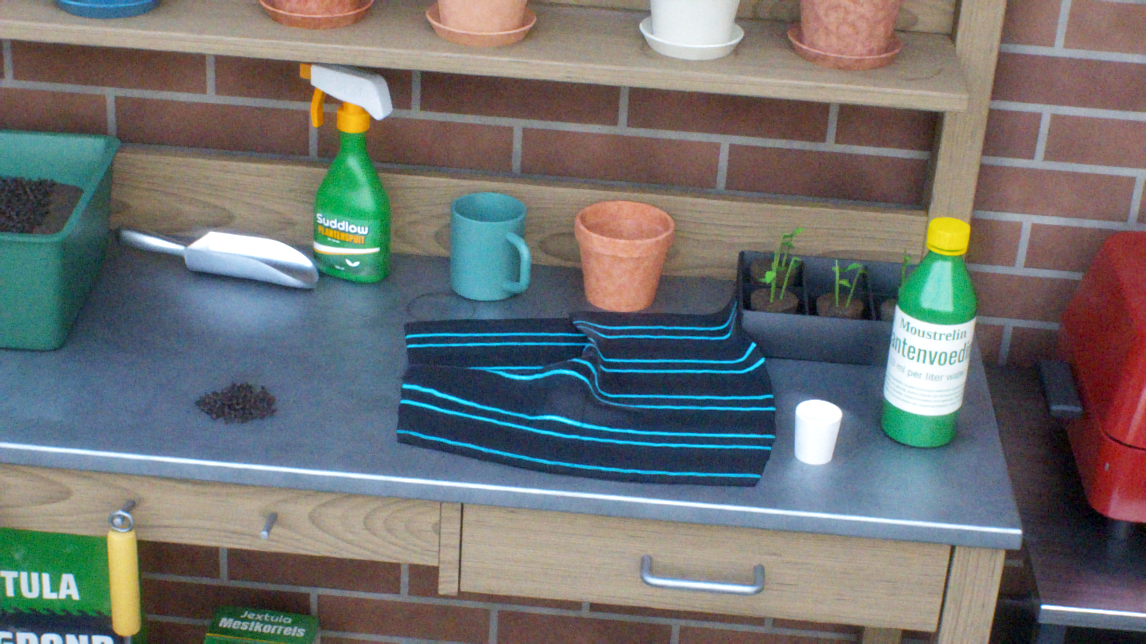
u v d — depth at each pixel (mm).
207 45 1907
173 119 2152
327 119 2140
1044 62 2055
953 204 2085
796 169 2129
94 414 1818
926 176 2123
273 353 1938
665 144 2126
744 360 1965
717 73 1890
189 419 1820
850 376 1964
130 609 1800
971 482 1800
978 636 1799
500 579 1808
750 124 2109
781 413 1891
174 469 1763
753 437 1844
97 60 2126
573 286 2104
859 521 1740
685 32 1910
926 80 1906
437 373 1890
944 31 2027
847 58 1903
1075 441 1967
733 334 1990
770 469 1800
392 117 2133
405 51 1897
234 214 2146
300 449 1785
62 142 2053
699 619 2406
